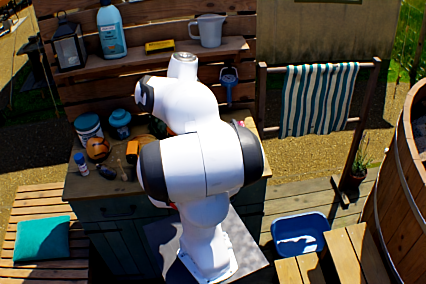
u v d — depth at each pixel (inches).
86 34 53.17
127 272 67.46
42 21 45.62
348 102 66.99
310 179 94.14
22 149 110.57
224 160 20.88
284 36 125.04
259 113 66.15
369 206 69.50
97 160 54.48
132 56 49.13
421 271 43.80
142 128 60.10
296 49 129.42
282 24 121.48
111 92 56.76
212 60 55.37
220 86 59.10
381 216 58.98
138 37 50.70
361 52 133.02
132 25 53.79
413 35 148.71
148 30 50.15
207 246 39.41
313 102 65.96
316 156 101.11
